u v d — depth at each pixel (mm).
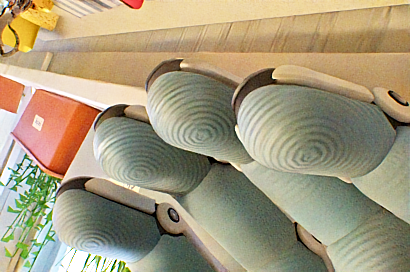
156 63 456
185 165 74
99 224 72
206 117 56
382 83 224
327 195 68
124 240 77
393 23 246
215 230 82
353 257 67
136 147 67
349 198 68
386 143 50
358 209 68
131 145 67
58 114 488
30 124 568
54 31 828
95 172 340
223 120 58
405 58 218
